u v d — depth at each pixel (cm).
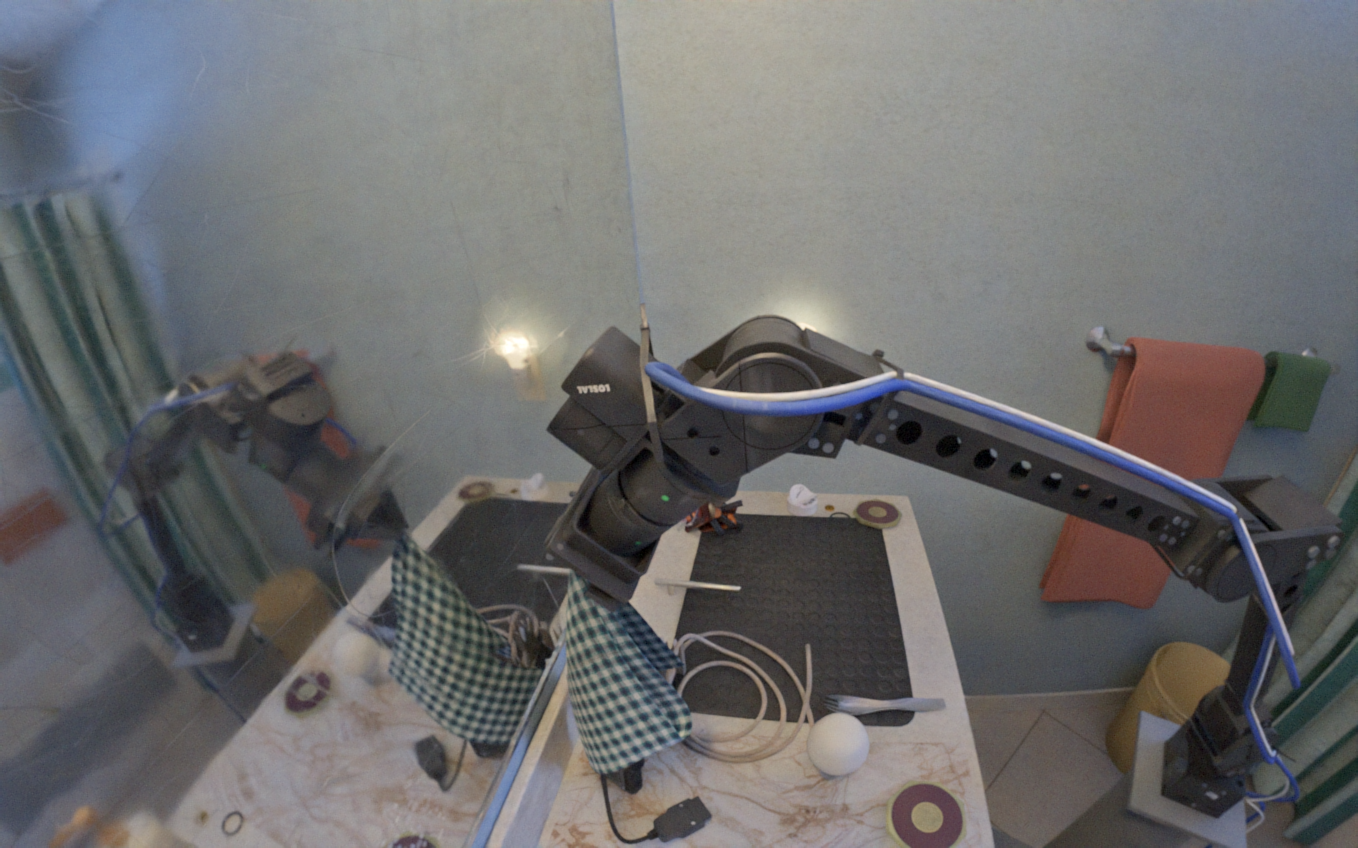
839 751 47.6
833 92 71.2
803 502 101.0
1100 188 66.6
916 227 78.9
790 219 83.4
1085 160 65.2
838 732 49.1
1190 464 74.9
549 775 53.1
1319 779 65.6
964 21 60.1
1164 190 62.8
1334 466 72.4
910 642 70.9
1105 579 92.2
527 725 52.4
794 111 74.2
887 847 44.9
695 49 72.1
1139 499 25.6
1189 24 48.3
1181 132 57.2
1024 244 75.2
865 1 62.5
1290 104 47.4
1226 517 24.0
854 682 65.9
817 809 50.5
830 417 28.7
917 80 67.0
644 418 28.1
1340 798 55.1
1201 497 22.1
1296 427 63.9
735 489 31.0
